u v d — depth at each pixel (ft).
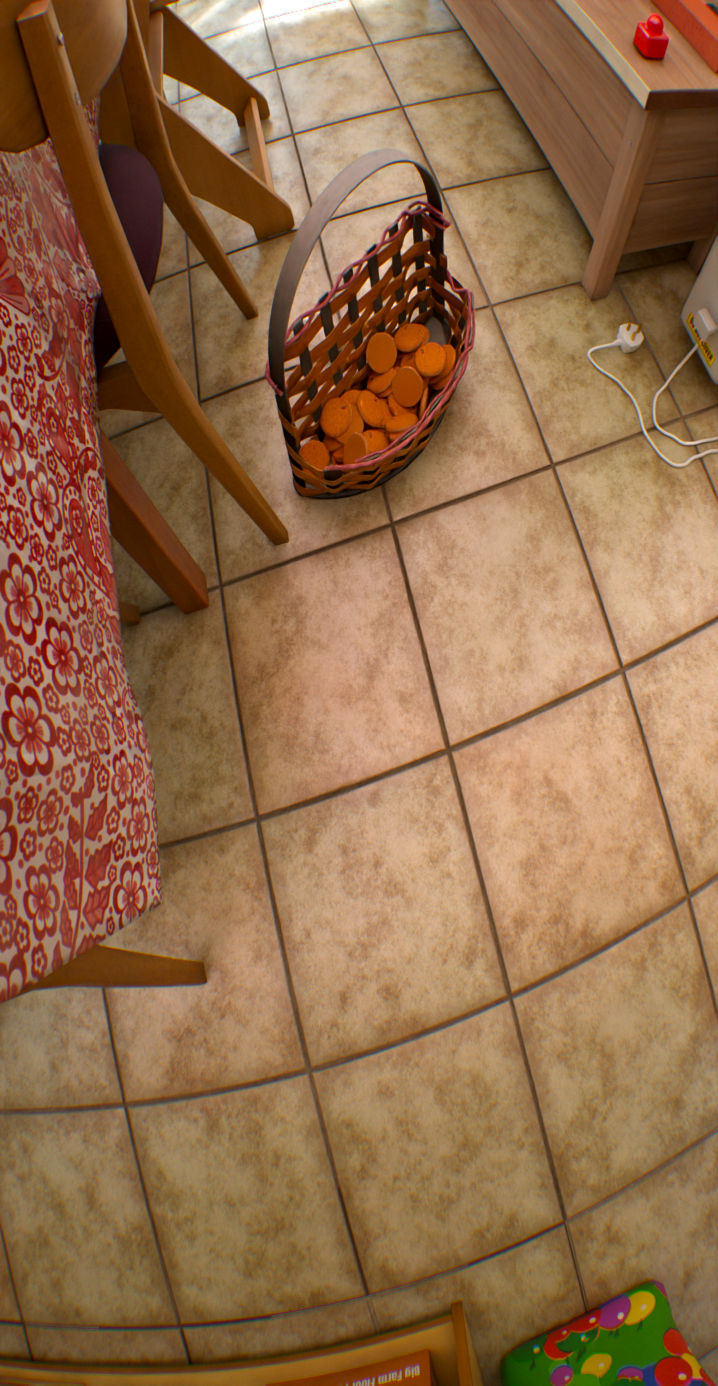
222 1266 1.857
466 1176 2.034
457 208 4.145
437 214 2.933
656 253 3.965
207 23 5.541
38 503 1.183
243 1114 2.166
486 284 3.852
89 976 1.611
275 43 5.227
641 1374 1.259
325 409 3.247
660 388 3.517
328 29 5.285
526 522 3.214
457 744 2.812
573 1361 1.457
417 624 3.042
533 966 2.394
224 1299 1.786
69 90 1.160
